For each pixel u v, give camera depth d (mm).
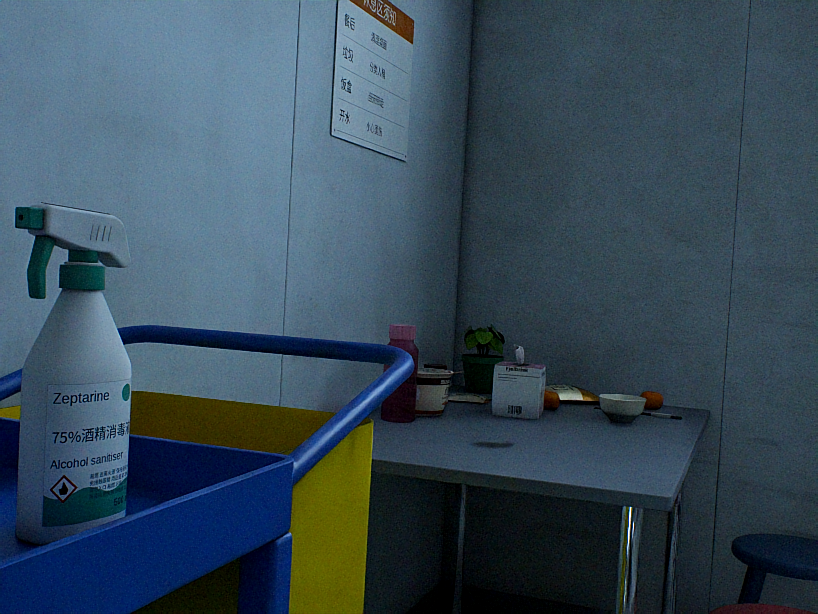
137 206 1443
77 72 1300
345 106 2106
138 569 622
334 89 2048
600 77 2818
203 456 864
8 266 1205
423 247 2659
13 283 1215
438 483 2929
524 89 2898
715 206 2712
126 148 1410
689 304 2742
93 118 1337
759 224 2672
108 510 751
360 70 2169
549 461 1794
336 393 2173
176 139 1526
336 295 2138
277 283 1875
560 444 1983
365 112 2211
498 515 2951
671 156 2752
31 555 529
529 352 2908
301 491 944
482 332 2748
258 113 1763
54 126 1266
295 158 1911
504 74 2918
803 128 2628
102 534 585
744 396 2695
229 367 1725
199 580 889
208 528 700
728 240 2702
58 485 715
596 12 2818
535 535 2912
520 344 2917
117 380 751
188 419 1232
